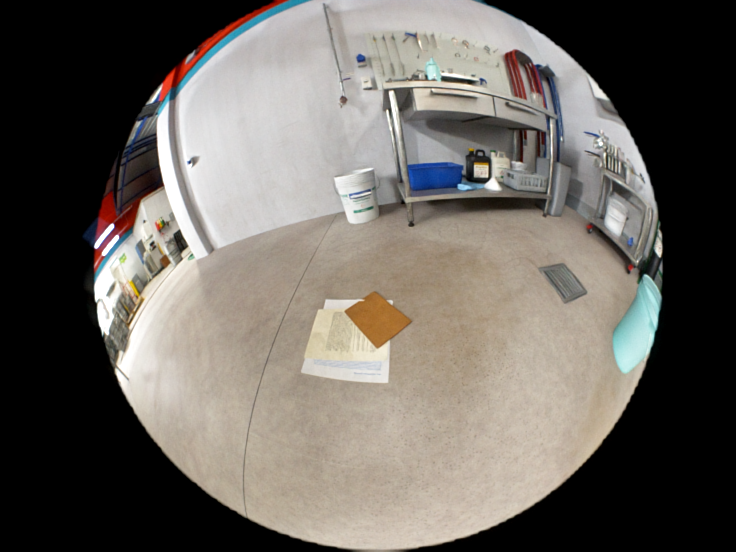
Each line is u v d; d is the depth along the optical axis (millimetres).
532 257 670
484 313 518
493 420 251
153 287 1832
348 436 293
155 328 635
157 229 2489
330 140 1211
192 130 758
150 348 424
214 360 478
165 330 622
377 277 772
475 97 554
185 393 289
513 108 531
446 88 551
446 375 393
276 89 813
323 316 639
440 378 390
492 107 570
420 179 1038
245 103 820
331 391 404
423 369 423
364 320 592
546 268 589
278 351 527
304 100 945
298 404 369
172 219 3198
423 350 470
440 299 611
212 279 1106
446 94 575
